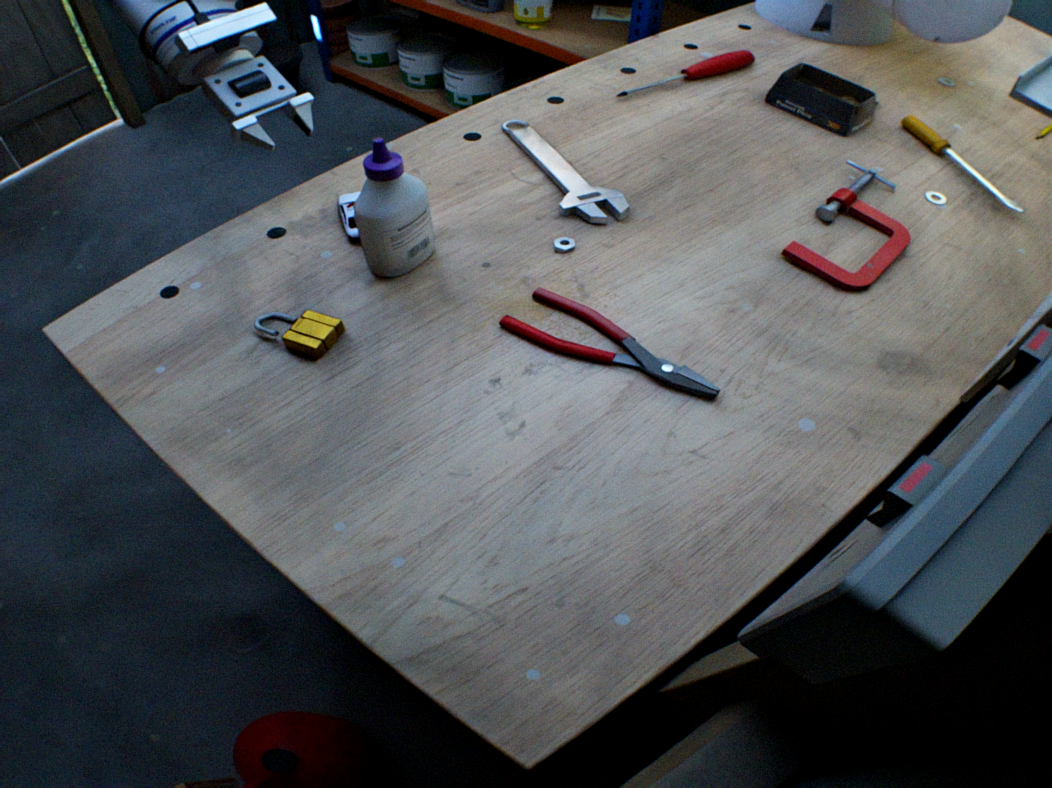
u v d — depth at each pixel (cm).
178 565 146.8
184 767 124.8
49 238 195.3
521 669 54.5
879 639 13.3
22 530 150.1
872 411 65.4
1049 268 74.8
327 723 113.3
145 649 137.3
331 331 67.9
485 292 72.4
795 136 85.2
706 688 42.3
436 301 71.9
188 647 137.9
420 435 64.7
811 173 81.6
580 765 126.4
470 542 59.8
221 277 74.0
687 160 82.3
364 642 55.6
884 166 82.8
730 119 86.7
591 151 83.0
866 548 13.7
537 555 59.2
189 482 62.5
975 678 18.9
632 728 85.4
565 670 54.4
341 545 59.7
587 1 166.0
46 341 176.3
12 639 137.0
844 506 60.8
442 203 78.7
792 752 34.0
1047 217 79.3
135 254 190.4
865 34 96.2
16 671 133.3
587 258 74.5
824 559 19.3
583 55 151.5
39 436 162.2
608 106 87.7
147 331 70.7
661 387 66.9
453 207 78.4
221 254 75.6
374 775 122.8
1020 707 18.1
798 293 72.3
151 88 220.1
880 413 65.3
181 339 70.1
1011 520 13.2
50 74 190.5
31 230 197.5
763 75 92.3
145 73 213.4
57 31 179.3
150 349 69.6
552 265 74.1
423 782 124.7
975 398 157.5
